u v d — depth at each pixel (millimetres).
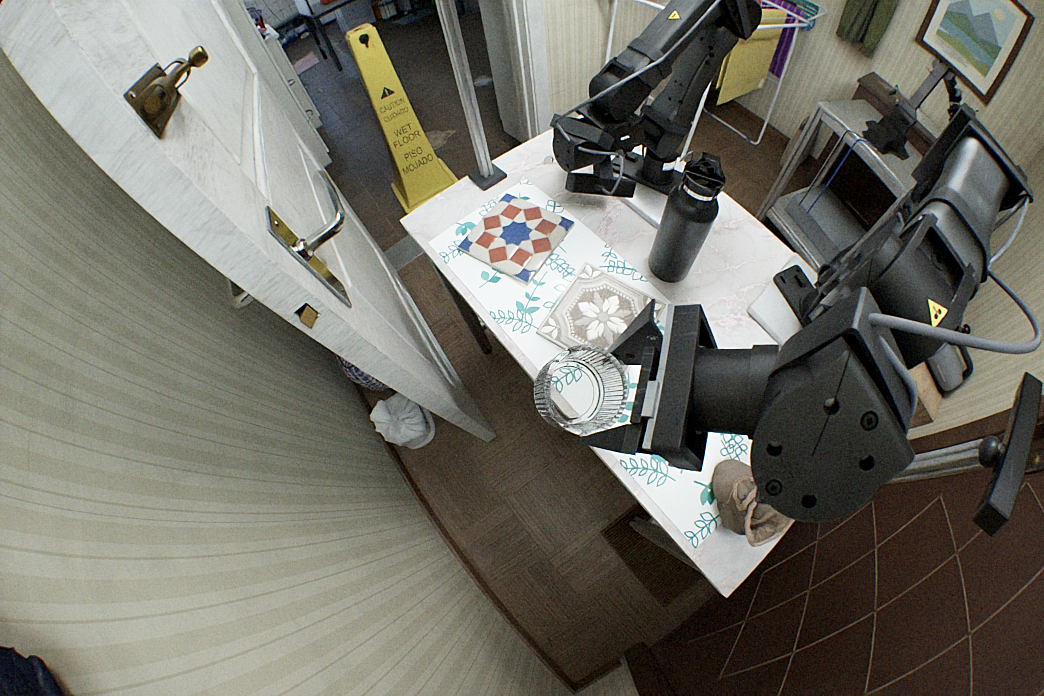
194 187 149
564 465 1192
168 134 122
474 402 1268
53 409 143
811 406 106
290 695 231
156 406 338
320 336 345
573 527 1114
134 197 117
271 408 676
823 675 335
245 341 716
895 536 471
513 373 1323
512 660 776
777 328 510
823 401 102
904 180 661
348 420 1063
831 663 345
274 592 352
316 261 345
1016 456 79
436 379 747
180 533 266
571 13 958
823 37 967
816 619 492
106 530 158
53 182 163
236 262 215
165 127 118
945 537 319
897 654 229
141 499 233
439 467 1222
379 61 973
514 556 1094
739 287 559
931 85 441
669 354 218
